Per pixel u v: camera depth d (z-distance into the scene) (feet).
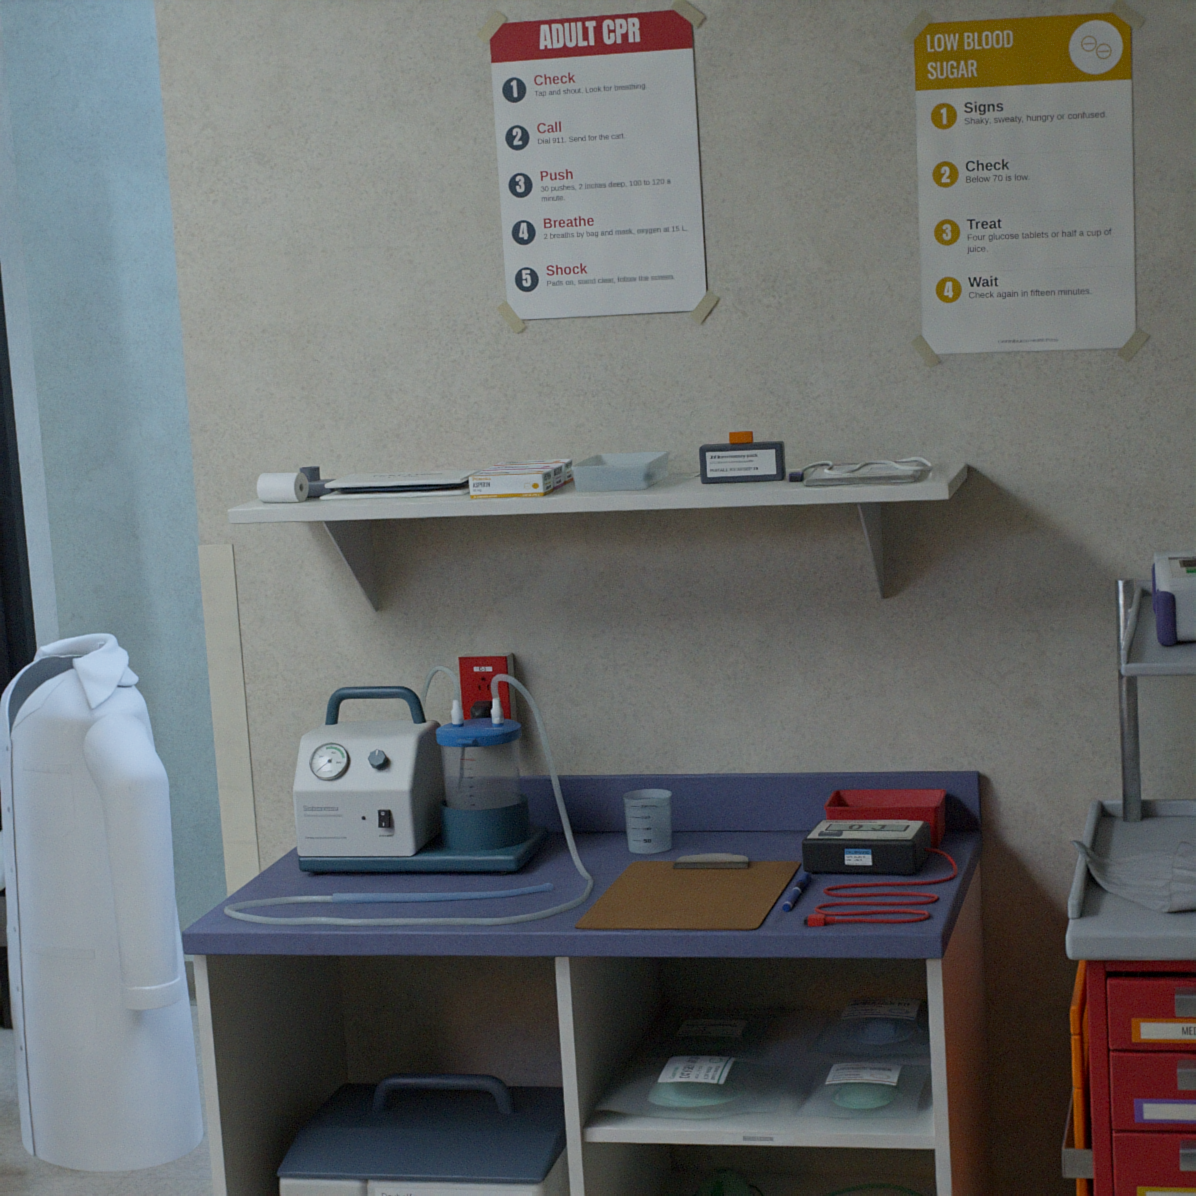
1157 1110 10.154
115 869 16.439
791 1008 12.540
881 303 11.924
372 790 11.915
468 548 12.537
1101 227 11.654
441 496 11.907
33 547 19.866
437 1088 12.007
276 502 12.068
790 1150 12.653
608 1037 11.623
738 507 12.217
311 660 12.802
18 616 19.607
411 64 12.230
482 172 12.236
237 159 12.488
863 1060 11.750
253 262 12.550
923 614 12.104
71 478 20.032
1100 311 11.711
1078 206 11.661
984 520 11.974
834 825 11.717
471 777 11.911
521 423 12.383
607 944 10.875
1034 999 12.272
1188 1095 10.125
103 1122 16.980
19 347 19.725
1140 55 11.507
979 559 12.007
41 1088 17.197
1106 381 11.757
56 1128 17.144
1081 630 11.955
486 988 12.868
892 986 12.413
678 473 12.228
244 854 13.032
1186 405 11.697
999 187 11.724
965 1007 11.455
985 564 12.005
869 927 10.701
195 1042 19.552
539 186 12.176
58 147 19.639
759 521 12.205
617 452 12.303
